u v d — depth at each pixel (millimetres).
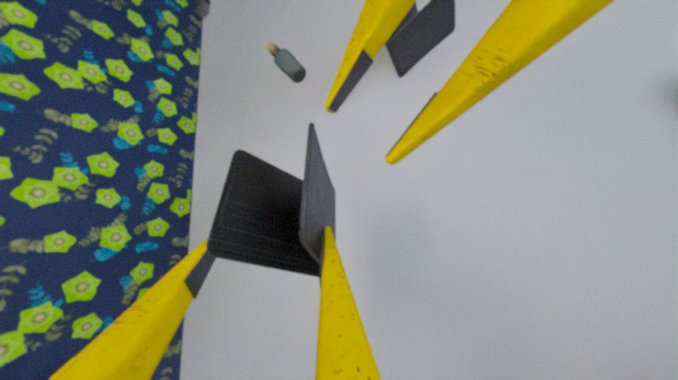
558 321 267
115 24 585
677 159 248
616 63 284
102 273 470
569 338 261
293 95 541
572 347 259
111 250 489
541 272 282
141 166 568
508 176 315
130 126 566
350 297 114
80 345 426
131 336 102
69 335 418
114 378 90
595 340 252
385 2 145
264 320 463
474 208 327
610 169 270
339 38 505
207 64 758
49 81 462
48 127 448
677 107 255
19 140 414
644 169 257
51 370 394
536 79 320
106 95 537
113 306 474
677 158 248
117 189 519
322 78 508
